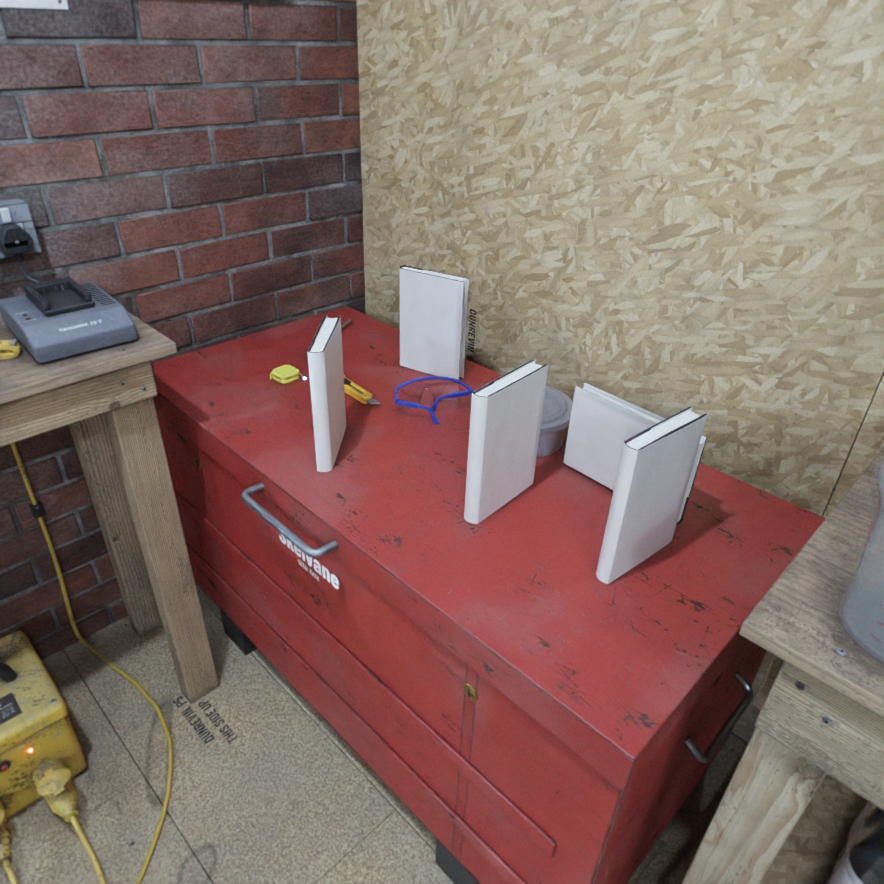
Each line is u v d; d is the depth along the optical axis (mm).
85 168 1209
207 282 1469
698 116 1037
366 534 962
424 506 1023
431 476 1092
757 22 934
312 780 1323
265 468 1096
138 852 1196
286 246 1580
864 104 881
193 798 1284
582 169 1213
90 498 1473
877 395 998
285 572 1202
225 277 1496
